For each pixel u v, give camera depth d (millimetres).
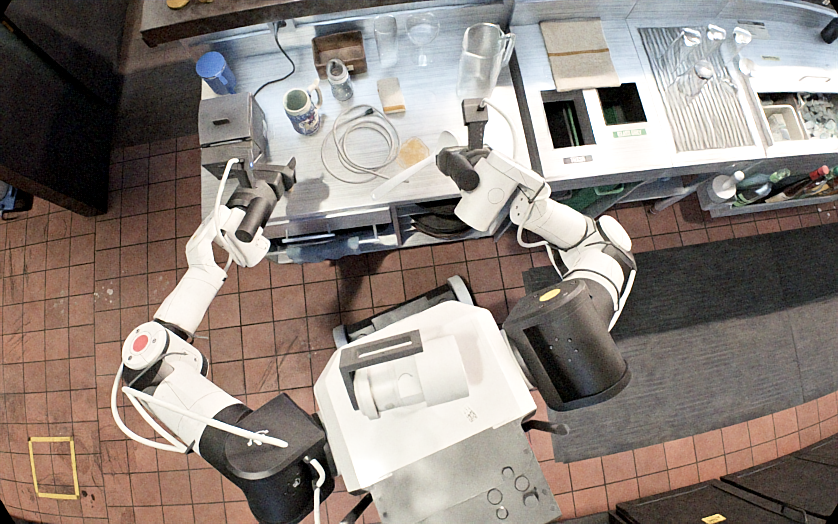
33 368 1798
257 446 484
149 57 2128
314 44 1187
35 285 1878
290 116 1073
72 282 1883
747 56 1234
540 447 1751
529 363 550
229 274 1894
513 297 1877
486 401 499
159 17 931
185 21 928
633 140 1187
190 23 937
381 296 1876
